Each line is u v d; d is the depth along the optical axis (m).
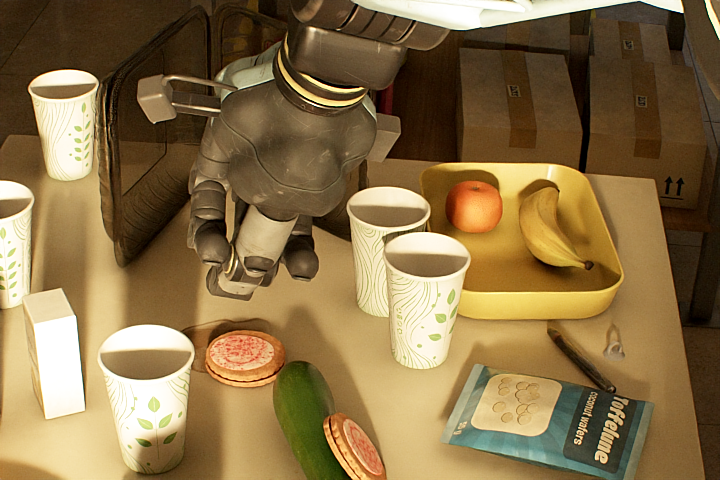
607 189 1.631
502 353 1.356
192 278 1.447
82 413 1.256
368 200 1.396
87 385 1.291
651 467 1.219
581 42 3.276
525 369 1.335
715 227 2.596
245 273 0.923
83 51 3.666
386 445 1.236
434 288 1.271
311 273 0.924
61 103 1.542
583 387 1.261
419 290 1.272
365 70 0.812
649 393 1.308
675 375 1.333
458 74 2.840
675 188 2.619
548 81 2.762
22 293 1.391
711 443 2.398
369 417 1.268
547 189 1.555
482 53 2.860
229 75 0.899
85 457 1.206
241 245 0.912
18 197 1.386
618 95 2.721
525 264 1.484
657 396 1.305
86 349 1.338
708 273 2.651
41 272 1.446
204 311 1.398
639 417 1.246
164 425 1.160
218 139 0.878
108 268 1.457
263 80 0.856
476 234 1.531
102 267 1.458
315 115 0.846
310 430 1.184
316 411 1.199
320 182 0.856
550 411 1.219
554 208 1.531
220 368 1.300
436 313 1.290
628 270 1.486
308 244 0.939
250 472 1.199
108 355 1.172
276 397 1.229
